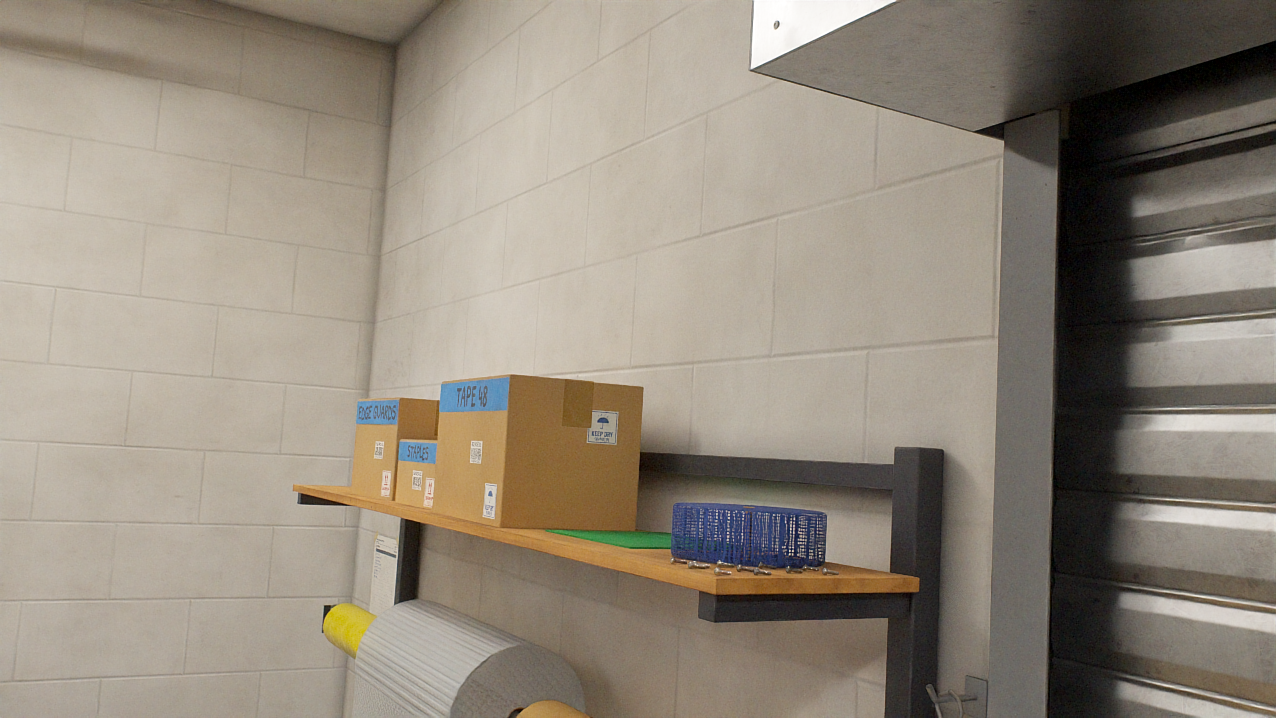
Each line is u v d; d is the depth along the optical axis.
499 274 2.437
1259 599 0.890
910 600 1.191
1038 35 0.867
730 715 1.533
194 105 3.035
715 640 1.582
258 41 3.130
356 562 3.176
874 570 1.232
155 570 2.925
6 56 2.813
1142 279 1.015
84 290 2.875
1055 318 1.013
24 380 2.796
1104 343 1.045
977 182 1.229
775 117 1.579
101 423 2.879
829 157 1.463
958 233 1.247
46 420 2.816
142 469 2.922
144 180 2.961
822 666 1.376
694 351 1.707
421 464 1.972
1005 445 1.047
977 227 1.222
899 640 1.200
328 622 2.486
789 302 1.508
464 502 1.706
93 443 2.867
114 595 2.874
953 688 1.188
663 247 1.821
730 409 1.606
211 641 2.986
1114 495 1.011
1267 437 0.892
